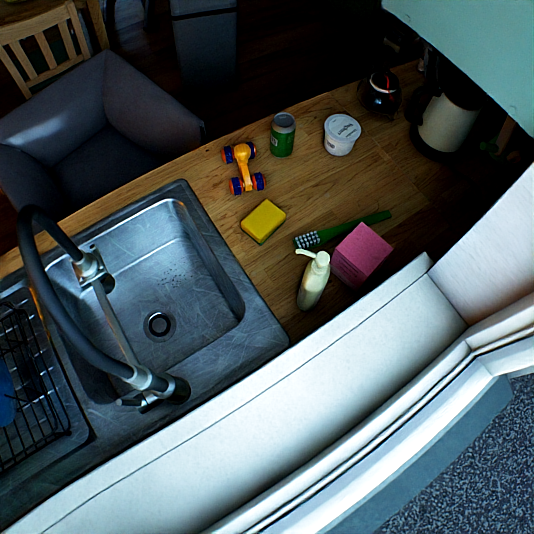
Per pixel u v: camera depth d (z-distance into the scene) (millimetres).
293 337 808
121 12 2643
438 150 1075
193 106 2240
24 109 1207
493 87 424
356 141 1089
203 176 960
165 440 493
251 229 870
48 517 411
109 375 854
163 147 1389
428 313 653
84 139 1432
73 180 1349
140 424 666
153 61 2392
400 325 636
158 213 932
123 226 876
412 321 642
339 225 940
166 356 907
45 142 1279
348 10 2716
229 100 2301
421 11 449
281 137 937
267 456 508
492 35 386
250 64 2486
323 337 608
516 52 372
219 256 865
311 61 2585
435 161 1101
